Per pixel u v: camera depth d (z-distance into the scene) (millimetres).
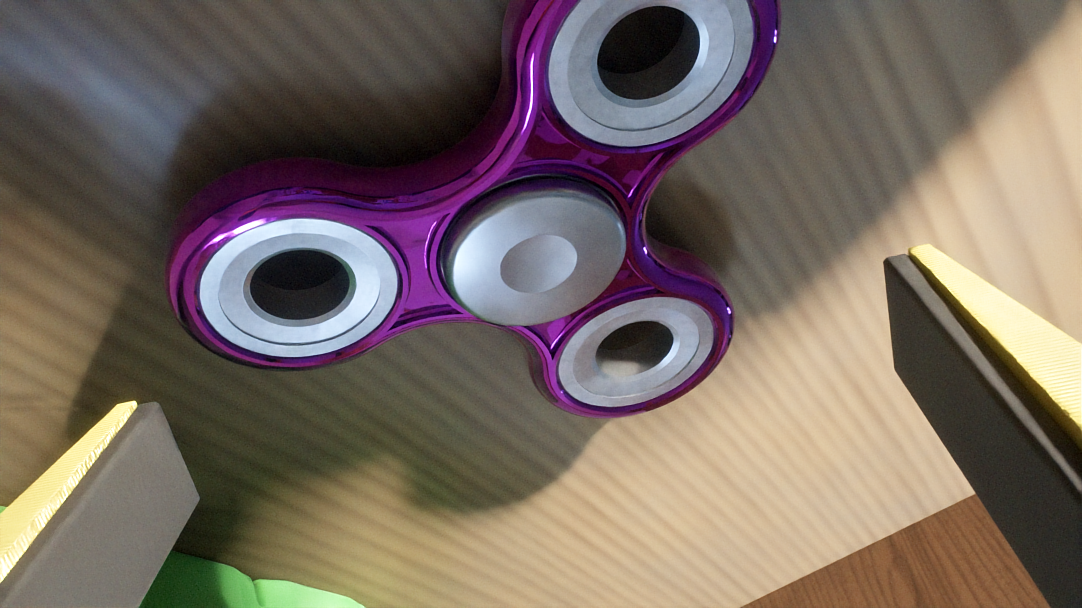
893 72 125
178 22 99
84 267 117
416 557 177
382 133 114
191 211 106
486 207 108
